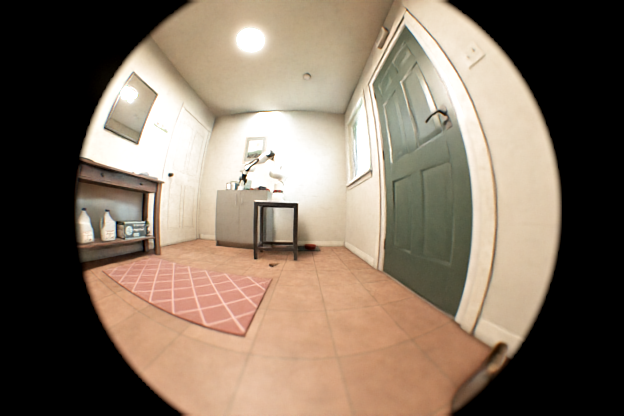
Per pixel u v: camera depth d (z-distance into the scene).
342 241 2.427
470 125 0.369
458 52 0.266
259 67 1.387
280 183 1.710
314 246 2.133
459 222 0.505
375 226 1.390
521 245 0.191
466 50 0.219
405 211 0.959
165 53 0.602
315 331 0.506
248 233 1.910
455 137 0.489
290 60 1.334
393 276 1.028
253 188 2.342
